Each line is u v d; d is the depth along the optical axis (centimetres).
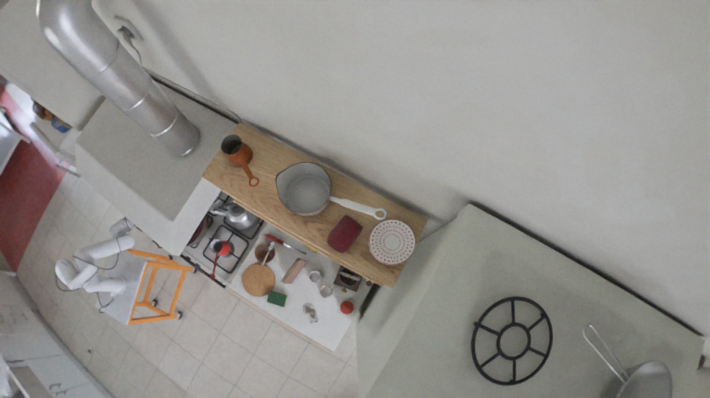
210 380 218.5
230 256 167.7
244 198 82.7
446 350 50.6
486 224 57.5
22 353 156.4
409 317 54.1
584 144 30.4
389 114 48.2
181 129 81.6
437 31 28.9
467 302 53.2
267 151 86.9
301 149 87.9
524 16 22.1
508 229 57.2
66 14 36.3
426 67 34.6
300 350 228.5
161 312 215.7
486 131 39.1
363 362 76.9
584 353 49.2
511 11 22.4
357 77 43.6
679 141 21.2
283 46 45.3
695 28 12.9
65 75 81.2
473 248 56.2
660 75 18.0
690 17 12.6
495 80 30.6
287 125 76.1
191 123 88.9
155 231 89.5
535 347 50.2
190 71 76.1
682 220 28.4
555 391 47.2
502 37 25.4
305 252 164.0
